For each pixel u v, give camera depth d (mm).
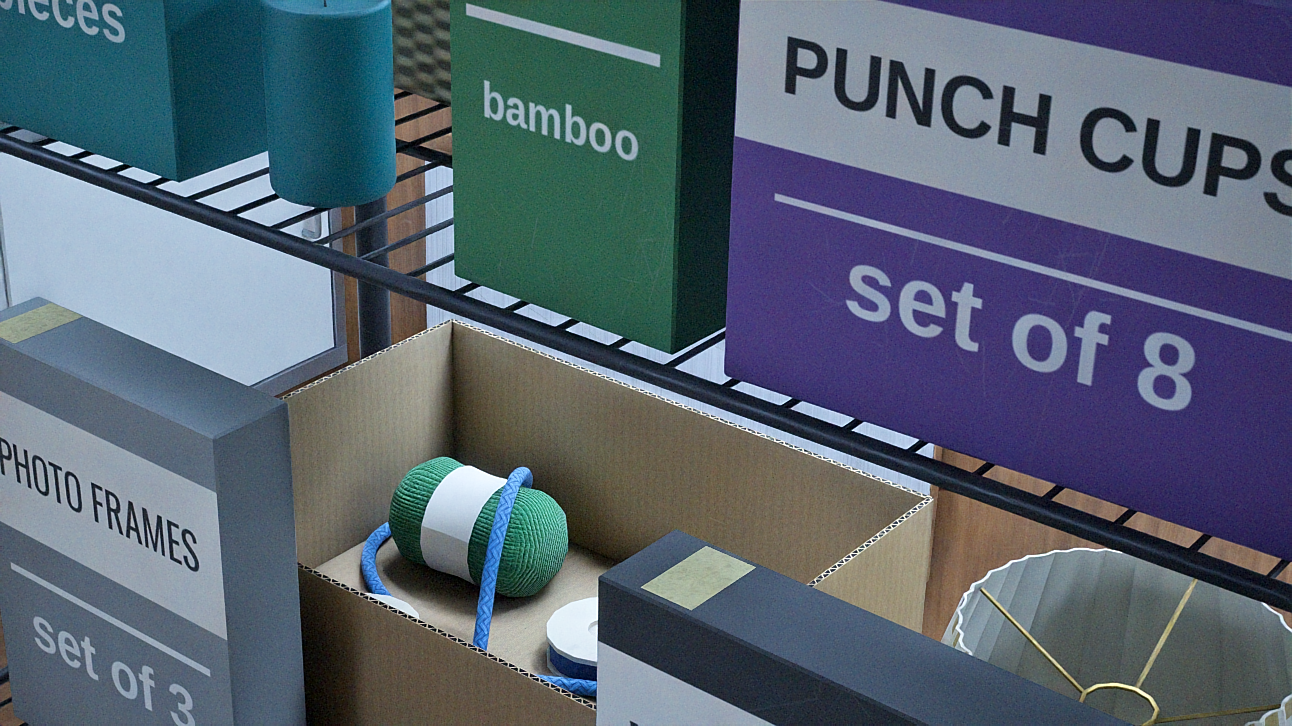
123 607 1253
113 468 1210
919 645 955
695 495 1489
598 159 907
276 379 3136
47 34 1112
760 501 1452
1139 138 751
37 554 1294
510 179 944
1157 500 797
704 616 973
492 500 1492
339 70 1032
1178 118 739
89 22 1087
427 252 3040
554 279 948
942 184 805
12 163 2644
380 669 1252
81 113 1117
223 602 1186
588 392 1521
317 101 1037
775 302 871
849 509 1405
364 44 1033
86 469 1228
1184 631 1232
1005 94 776
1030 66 766
